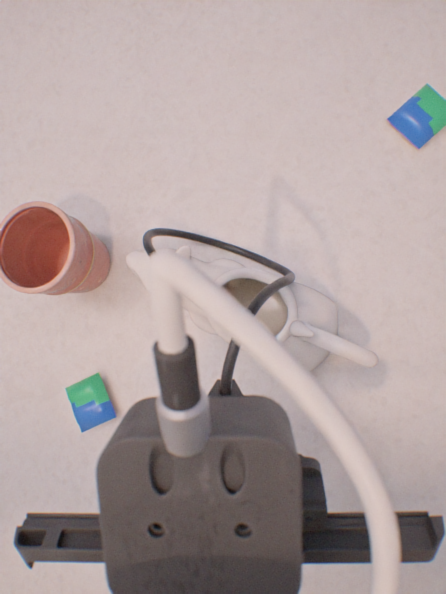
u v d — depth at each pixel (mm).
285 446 99
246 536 104
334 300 359
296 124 378
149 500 103
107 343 398
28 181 429
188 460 101
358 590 338
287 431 108
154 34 413
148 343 390
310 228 368
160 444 101
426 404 339
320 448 352
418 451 337
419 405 340
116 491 103
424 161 353
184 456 99
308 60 380
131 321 395
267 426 104
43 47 438
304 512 169
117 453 101
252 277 309
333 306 318
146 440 100
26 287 333
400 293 349
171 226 394
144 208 401
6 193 433
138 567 106
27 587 395
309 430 355
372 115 365
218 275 305
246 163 384
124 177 407
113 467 102
